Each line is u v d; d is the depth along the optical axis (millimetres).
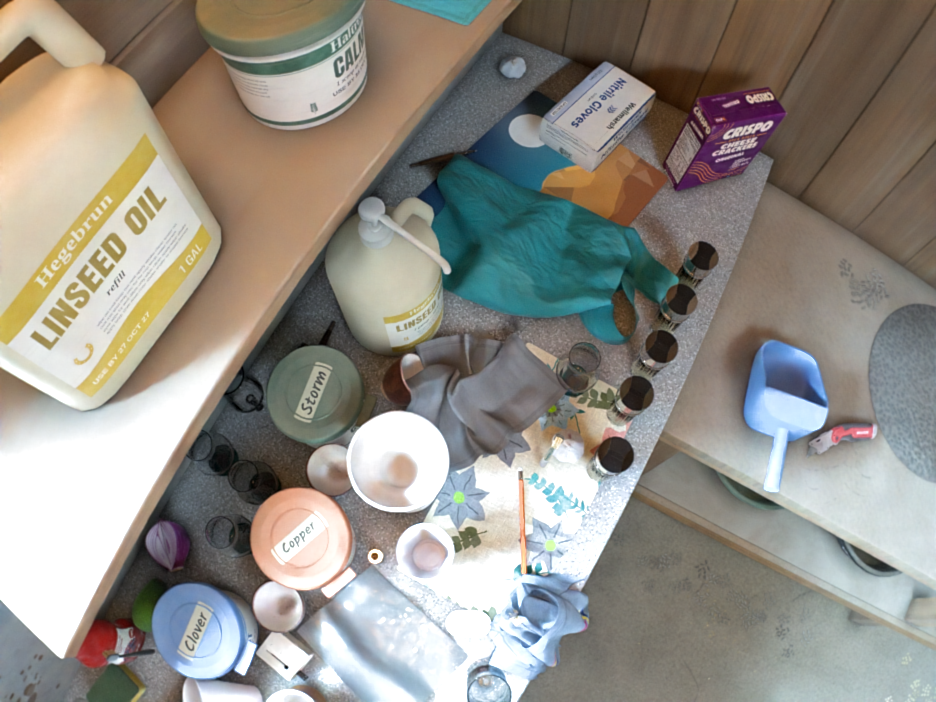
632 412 932
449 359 1053
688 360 1064
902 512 1052
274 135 537
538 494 992
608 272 1048
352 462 831
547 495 991
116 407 459
